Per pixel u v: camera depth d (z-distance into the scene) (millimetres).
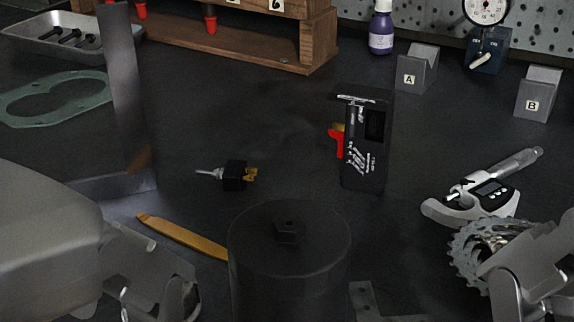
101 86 837
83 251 207
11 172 233
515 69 874
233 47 924
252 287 340
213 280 508
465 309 478
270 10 850
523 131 720
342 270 347
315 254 343
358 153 592
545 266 257
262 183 630
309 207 381
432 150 684
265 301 340
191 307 463
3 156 681
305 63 863
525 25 865
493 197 568
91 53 871
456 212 552
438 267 519
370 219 577
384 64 894
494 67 848
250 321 358
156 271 246
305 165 659
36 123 744
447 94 806
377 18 897
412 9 941
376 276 510
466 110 767
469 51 856
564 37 846
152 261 242
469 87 824
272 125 737
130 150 589
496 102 785
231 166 624
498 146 690
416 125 734
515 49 925
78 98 805
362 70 876
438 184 626
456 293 493
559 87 822
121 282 239
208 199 607
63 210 211
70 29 1021
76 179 640
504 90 815
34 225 201
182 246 546
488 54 829
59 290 203
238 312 366
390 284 502
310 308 343
